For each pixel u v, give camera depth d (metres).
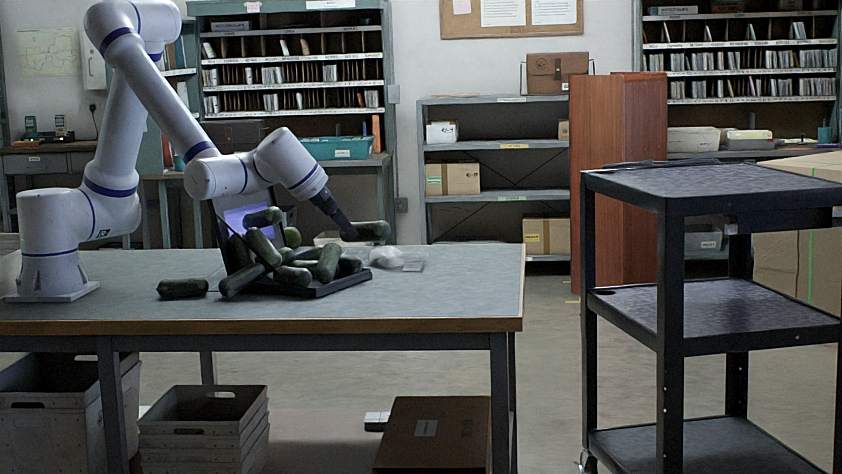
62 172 7.142
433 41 7.178
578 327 5.754
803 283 5.312
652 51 7.025
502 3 7.075
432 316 2.812
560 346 5.417
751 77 6.954
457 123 7.057
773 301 3.372
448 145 6.854
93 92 7.469
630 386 4.763
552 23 7.065
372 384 4.927
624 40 7.053
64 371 3.517
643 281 6.322
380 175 6.779
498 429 2.876
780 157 6.514
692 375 4.880
